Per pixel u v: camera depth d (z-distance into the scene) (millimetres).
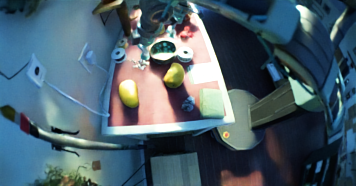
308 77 82
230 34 1819
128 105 395
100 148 289
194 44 594
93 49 385
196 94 472
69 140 175
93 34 371
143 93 459
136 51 551
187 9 373
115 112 417
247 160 1006
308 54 72
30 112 82
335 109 75
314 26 53
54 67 183
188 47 581
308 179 594
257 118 824
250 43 1777
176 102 453
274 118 631
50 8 87
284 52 103
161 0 191
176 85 439
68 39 227
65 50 223
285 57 104
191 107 413
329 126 107
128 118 412
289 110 507
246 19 118
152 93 462
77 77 293
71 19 215
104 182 321
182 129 411
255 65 1559
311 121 1213
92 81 385
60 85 212
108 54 526
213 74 519
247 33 1908
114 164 452
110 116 408
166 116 427
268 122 689
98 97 425
